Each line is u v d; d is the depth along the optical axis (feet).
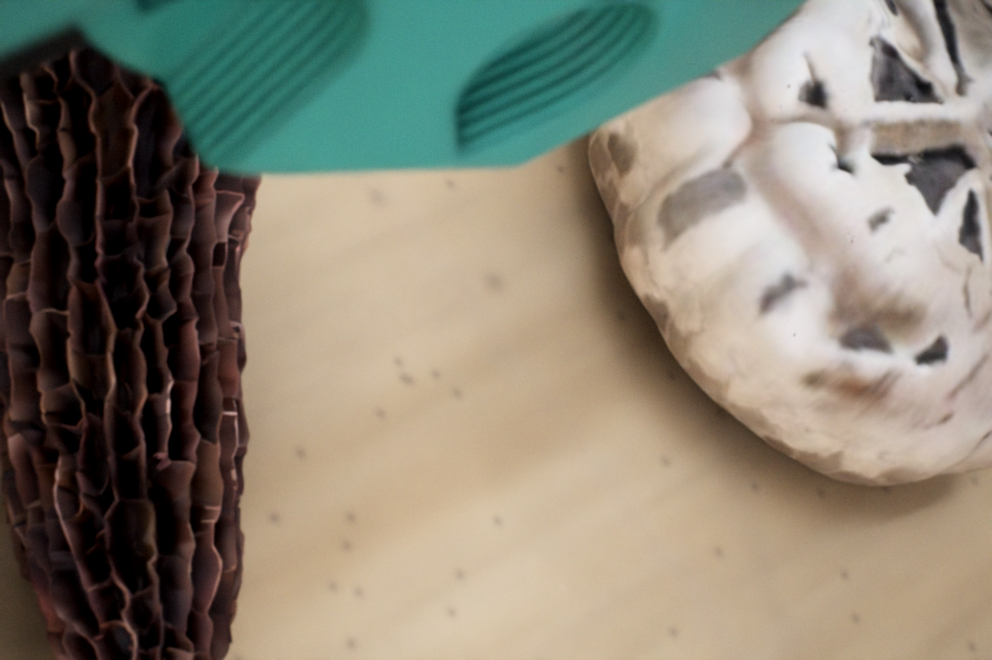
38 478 0.479
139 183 0.498
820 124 0.596
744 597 0.606
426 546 0.561
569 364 0.609
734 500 0.619
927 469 0.611
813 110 0.596
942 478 0.664
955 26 0.630
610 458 0.603
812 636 0.613
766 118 0.597
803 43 0.598
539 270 0.618
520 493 0.582
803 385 0.589
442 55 0.184
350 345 0.575
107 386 0.481
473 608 0.560
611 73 0.204
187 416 0.482
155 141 0.499
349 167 0.195
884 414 0.593
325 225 0.587
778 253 0.583
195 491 0.486
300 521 0.545
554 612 0.572
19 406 0.484
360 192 0.597
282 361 0.562
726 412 0.631
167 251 0.497
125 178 0.496
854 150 0.592
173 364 0.489
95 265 0.485
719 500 0.616
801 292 0.581
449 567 0.561
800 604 0.615
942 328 0.591
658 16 0.196
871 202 0.586
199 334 0.494
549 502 0.586
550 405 0.600
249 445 0.547
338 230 0.588
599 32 0.204
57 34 0.213
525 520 0.580
